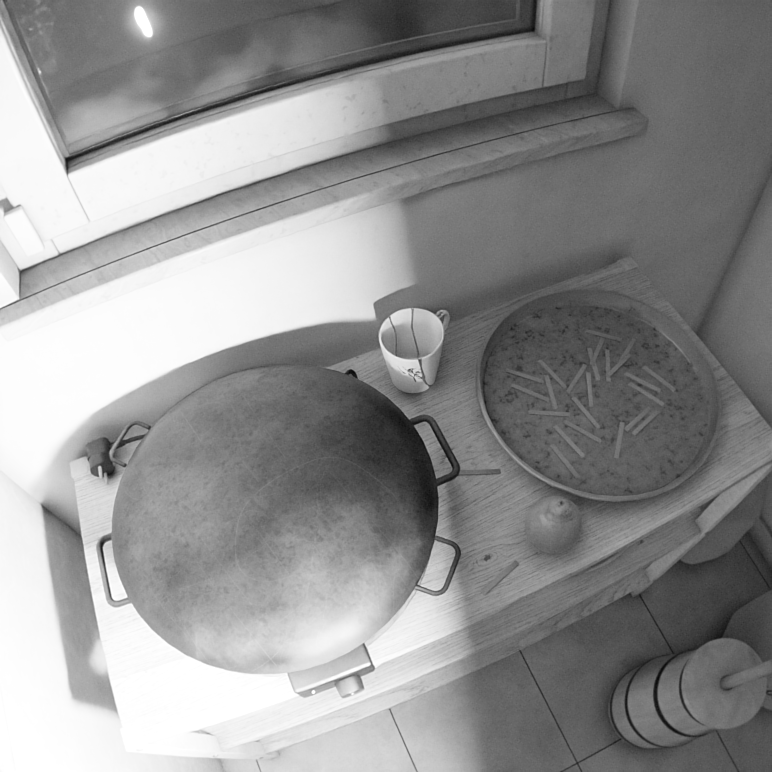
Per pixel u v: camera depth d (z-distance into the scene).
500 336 0.916
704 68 0.747
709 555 1.312
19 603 0.719
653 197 0.938
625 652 1.309
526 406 0.849
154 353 0.780
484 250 0.883
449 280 0.905
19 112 0.495
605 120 0.742
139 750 0.618
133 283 0.638
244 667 0.585
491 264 0.914
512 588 0.708
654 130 0.814
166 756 0.953
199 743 0.789
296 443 0.695
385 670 0.932
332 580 0.610
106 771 0.721
